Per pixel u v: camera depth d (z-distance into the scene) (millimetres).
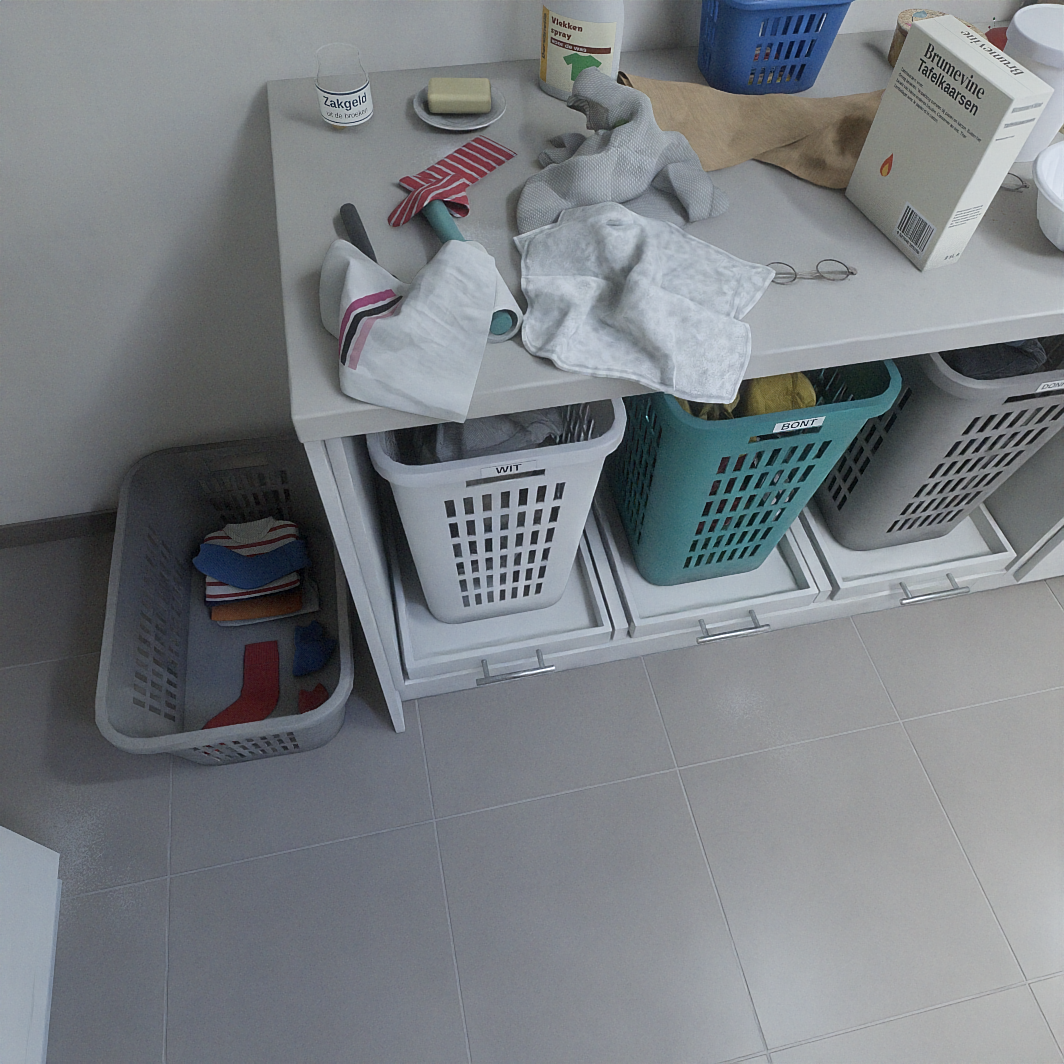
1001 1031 1282
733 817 1452
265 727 1250
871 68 1120
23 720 1511
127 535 1446
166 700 1464
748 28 979
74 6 950
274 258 1285
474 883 1379
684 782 1484
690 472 1159
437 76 1075
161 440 1562
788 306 847
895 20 1178
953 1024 1286
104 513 1687
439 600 1351
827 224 925
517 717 1543
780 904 1375
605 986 1301
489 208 923
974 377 1259
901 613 1690
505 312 782
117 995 1274
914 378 1199
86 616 1632
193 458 1554
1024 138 771
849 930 1356
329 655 1583
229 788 1454
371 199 926
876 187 905
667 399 1073
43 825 1410
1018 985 1320
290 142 983
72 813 1423
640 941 1338
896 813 1464
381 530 1500
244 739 1336
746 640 1646
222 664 1581
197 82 1047
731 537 1497
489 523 1230
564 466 1066
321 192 930
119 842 1399
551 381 779
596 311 827
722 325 793
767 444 1127
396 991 1288
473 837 1420
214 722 1511
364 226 899
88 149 1087
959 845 1438
